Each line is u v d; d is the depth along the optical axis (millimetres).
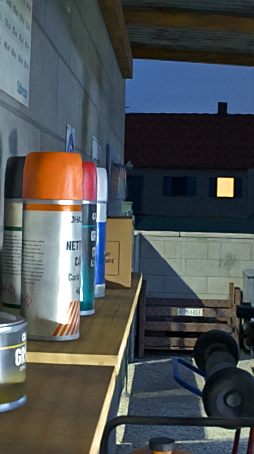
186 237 9568
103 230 1287
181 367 8270
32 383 671
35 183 871
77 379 693
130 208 8290
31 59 1574
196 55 4854
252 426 1827
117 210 4476
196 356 4733
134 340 8903
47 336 874
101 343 873
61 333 878
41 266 872
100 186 1276
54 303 873
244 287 9241
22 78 1471
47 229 869
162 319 9617
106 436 1841
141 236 9588
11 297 979
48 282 872
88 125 2814
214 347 4784
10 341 582
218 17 3870
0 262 1336
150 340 8701
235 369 3671
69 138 2236
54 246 871
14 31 1372
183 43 4732
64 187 871
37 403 605
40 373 712
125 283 1416
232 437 5777
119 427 5986
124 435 5778
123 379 6887
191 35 4493
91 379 695
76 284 890
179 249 9576
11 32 1346
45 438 515
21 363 595
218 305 9498
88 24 2689
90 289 1088
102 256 1287
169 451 1658
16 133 1445
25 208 883
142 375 7841
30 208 876
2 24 1268
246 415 3610
